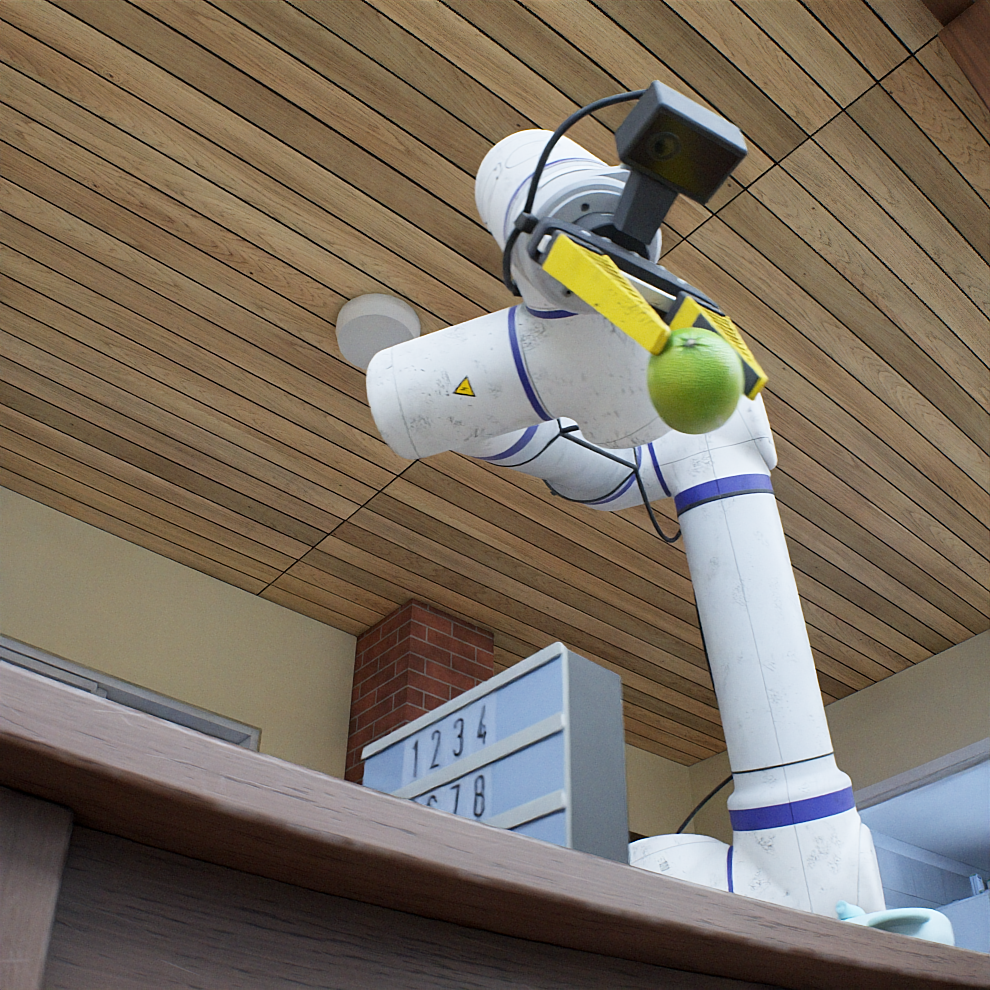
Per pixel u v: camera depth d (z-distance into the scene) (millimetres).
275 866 399
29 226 2379
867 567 3507
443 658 3617
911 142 2179
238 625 3548
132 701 3207
